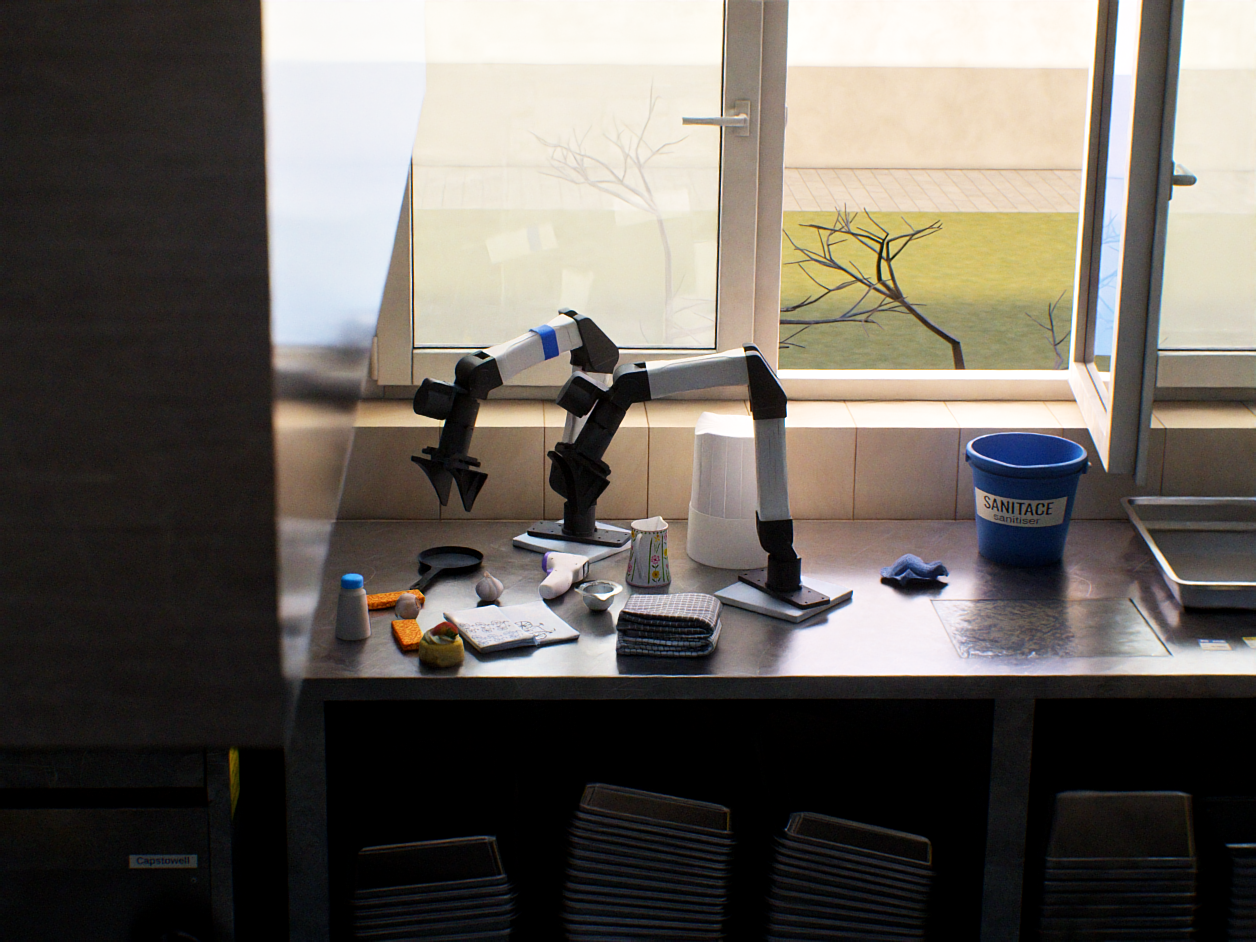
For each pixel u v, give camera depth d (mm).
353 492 5154
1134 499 5075
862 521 5218
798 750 4725
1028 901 4538
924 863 4494
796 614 4543
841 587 4684
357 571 4776
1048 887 4517
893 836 4488
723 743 5226
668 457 5161
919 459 5184
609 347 4813
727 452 4765
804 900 4511
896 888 4506
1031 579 4786
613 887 4471
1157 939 4556
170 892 4172
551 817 4719
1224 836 4762
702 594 4478
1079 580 4785
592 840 4445
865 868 4481
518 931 4547
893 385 5345
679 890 4482
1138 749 4661
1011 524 4825
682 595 4475
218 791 4104
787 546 4587
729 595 4634
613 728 4671
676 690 4298
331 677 4265
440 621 4525
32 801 4123
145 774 4089
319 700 4277
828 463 5179
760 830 4613
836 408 5291
